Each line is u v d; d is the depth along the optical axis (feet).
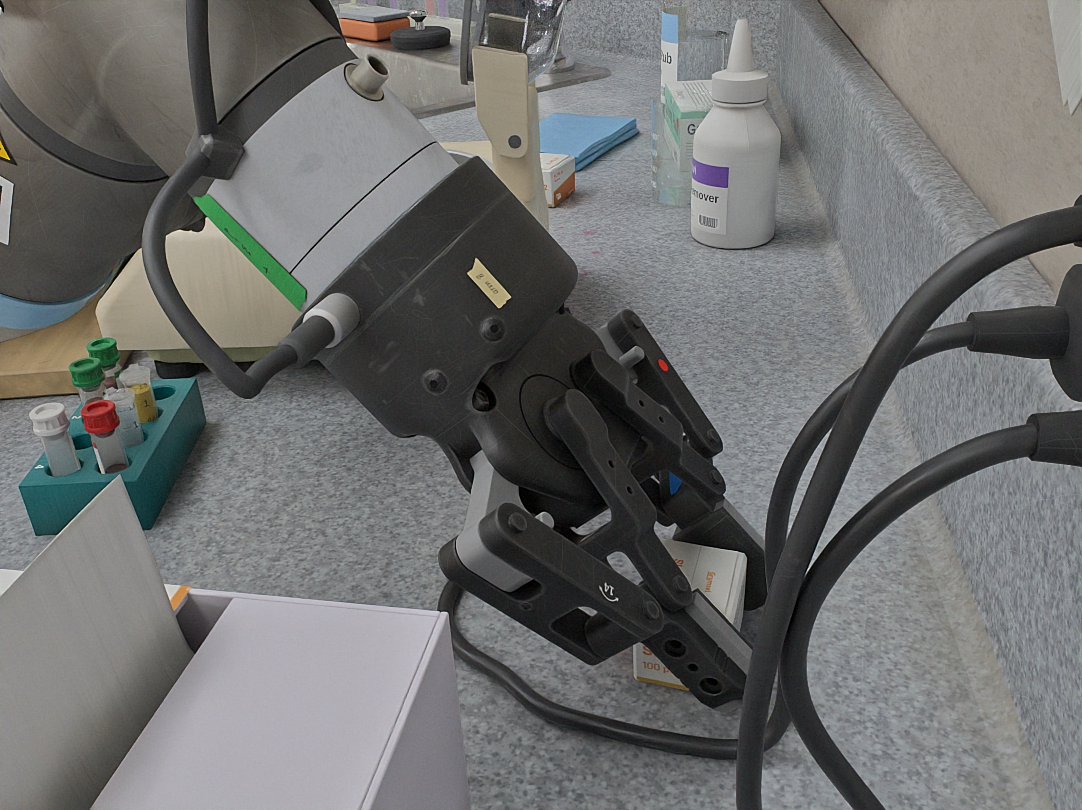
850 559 0.678
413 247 0.865
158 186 1.031
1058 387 0.915
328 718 0.696
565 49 3.741
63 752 0.673
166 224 0.794
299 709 0.704
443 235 0.872
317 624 0.780
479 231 0.888
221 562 1.276
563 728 1.012
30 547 1.323
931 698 1.023
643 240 2.203
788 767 0.957
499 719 1.026
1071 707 0.854
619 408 1.026
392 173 0.886
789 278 1.981
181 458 1.472
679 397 1.141
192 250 1.569
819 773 0.949
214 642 0.768
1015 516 0.999
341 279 0.870
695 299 1.915
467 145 1.930
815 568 0.693
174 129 0.873
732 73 2.012
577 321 1.082
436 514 1.344
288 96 0.863
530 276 0.901
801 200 2.385
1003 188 1.274
